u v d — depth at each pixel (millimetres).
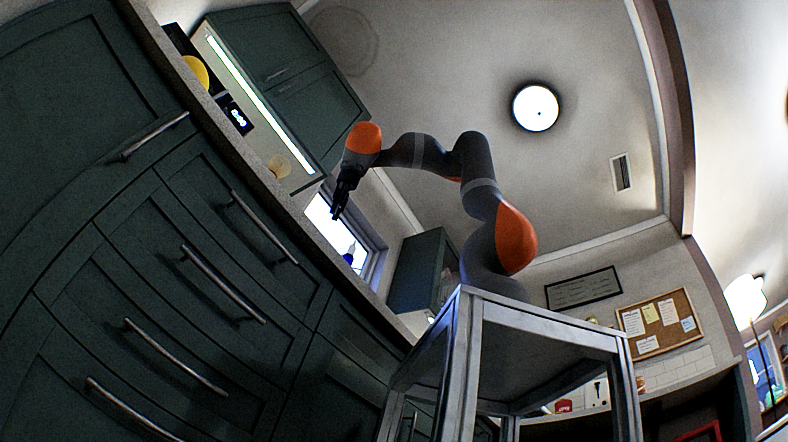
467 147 1015
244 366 483
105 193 351
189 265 465
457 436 296
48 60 248
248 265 565
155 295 390
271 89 1120
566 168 1961
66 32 273
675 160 1465
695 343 1143
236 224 577
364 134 1048
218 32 936
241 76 1038
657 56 1144
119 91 394
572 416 1141
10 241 194
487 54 1631
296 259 677
